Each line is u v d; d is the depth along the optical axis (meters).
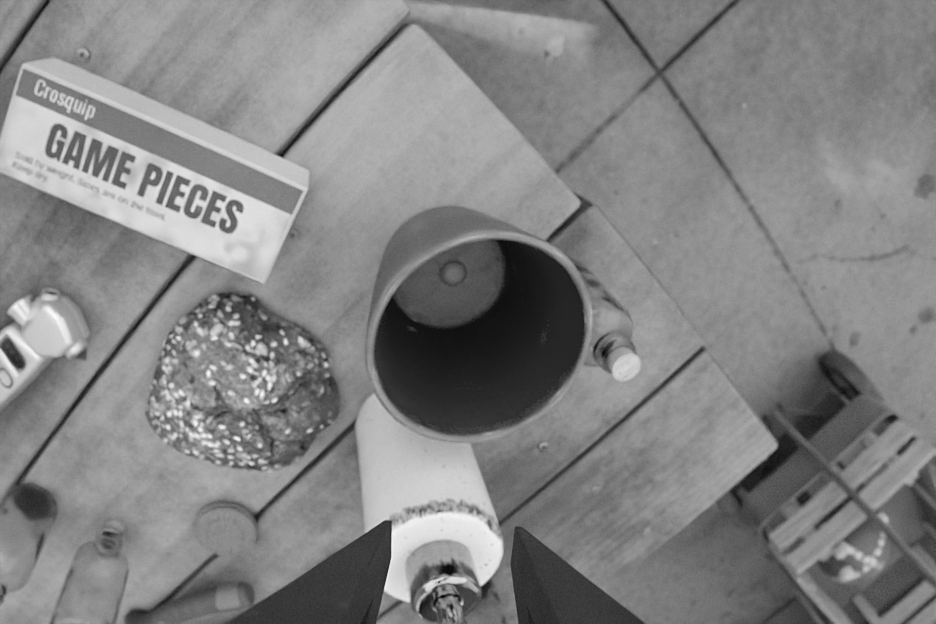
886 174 1.316
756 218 1.309
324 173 0.334
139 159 0.276
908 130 1.273
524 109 1.128
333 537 0.450
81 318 0.334
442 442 0.345
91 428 0.378
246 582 0.436
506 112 1.125
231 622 0.089
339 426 0.407
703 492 0.497
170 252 0.338
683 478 0.485
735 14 1.100
